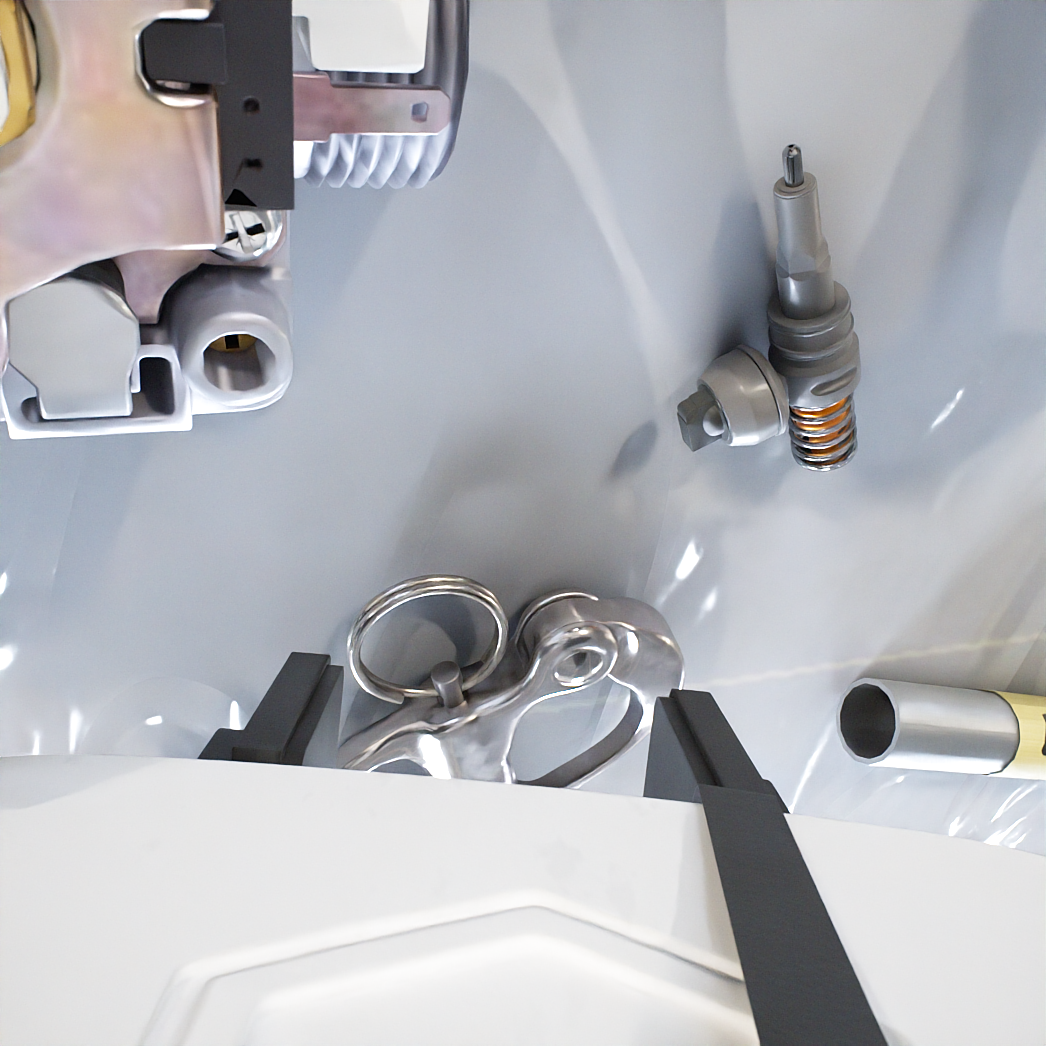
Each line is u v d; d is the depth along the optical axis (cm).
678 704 15.8
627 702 21.3
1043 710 23.7
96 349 8.7
